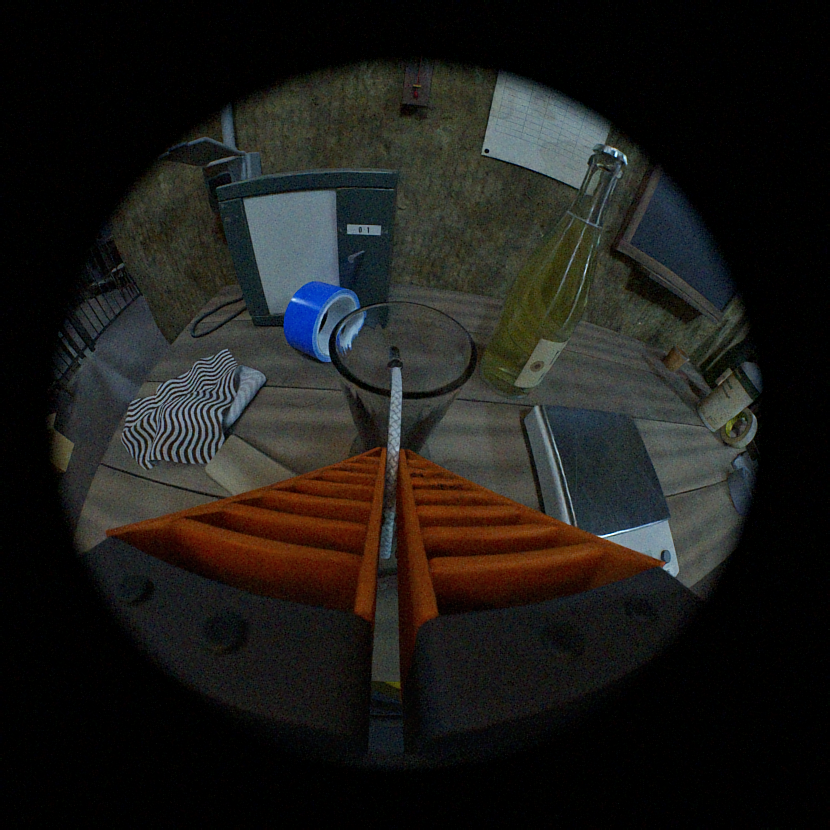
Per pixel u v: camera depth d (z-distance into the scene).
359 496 0.056
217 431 0.225
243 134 0.208
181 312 0.488
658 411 0.356
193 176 0.241
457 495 0.057
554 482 0.216
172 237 0.327
